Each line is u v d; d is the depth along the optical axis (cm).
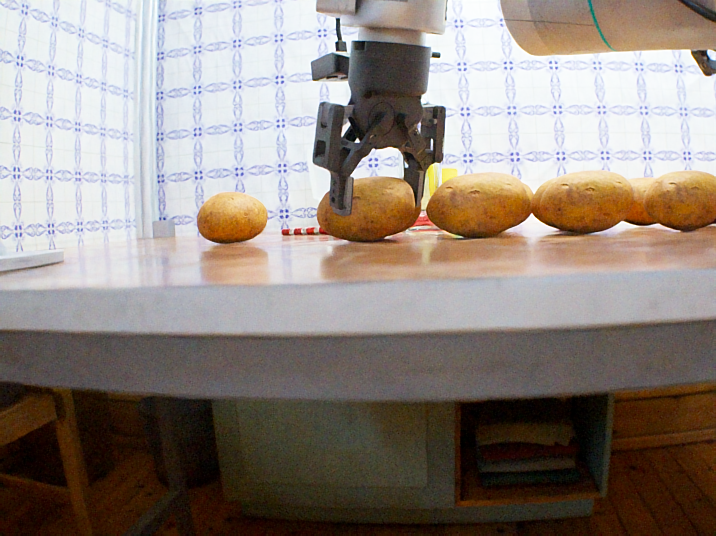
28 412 117.1
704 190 54.3
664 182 55.7
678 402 182.8
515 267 28.6
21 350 29.7
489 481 149.9
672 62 110.7
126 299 27.4
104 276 33.7
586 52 48.4
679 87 111.0
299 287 26.2
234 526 152.1
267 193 124.0
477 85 116.7
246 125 123.4
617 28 42.9
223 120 123.9
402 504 144.3
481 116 117.1
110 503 160.8
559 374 26.0
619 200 55.5
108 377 29.0
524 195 56.9
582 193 55.9
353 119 55.5
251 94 122.7
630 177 114.1
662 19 39.6
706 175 55.5
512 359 26.3
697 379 25.2
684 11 37.8
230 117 123.7
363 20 50.2
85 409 174.2
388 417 142.6
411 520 151.7
